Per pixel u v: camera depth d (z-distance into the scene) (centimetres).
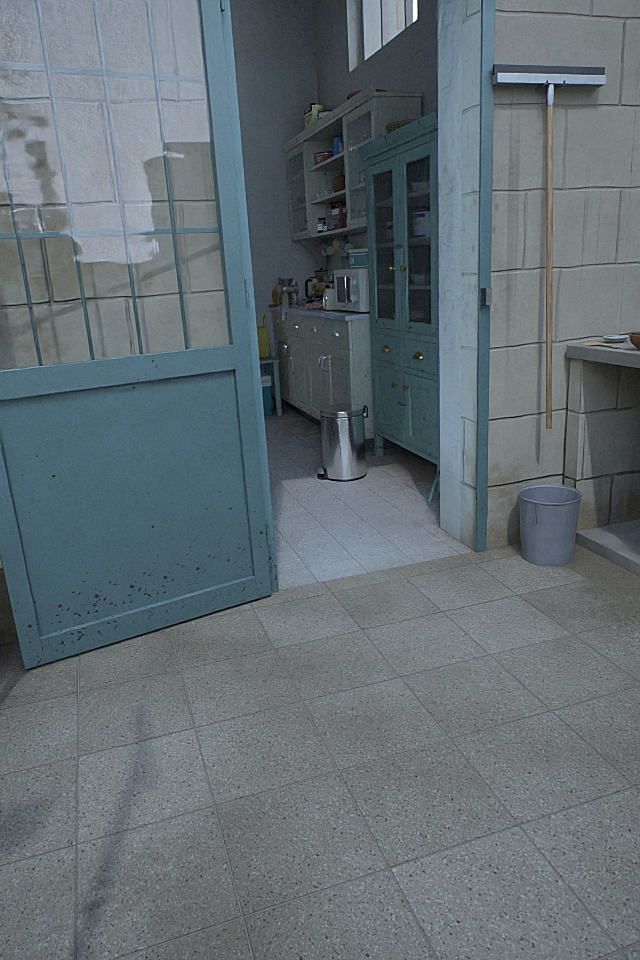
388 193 368.8
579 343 272.1
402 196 351.2
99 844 148.9
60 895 137.1
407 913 128.8
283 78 548.7
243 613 246.2
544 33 237.1
